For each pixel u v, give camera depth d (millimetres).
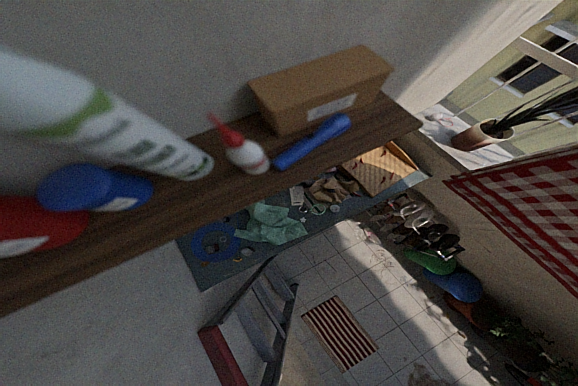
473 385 1181
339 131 236
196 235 754
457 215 946
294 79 212
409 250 1389
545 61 477
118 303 449
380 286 1391
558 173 373
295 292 1231
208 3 137
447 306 1337
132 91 172
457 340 1265
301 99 201
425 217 966
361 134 263
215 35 159
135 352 413
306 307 1352
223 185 239
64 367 318
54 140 107
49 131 99
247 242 740
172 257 698
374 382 1195
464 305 1179
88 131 109
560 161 359
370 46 261
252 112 281
